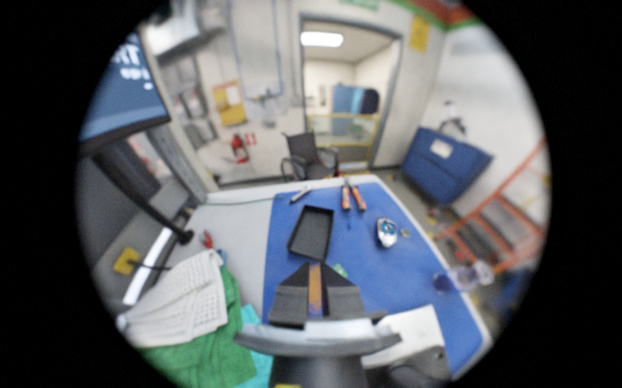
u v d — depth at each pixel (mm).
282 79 1020
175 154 232
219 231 266
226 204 342
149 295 86
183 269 128
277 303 59
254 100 1113
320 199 352
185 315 78
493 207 638
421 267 176
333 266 205
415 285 154
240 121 1148
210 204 345
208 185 425
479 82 508
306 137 1382
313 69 2844
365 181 421
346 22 659
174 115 240
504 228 504
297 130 1462
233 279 174
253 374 57
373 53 1924
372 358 80
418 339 83
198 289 120
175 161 233
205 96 936
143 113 102
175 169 234
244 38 655
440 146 967
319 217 295
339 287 70
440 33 559
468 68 543
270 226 281
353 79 3137
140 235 130
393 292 154
